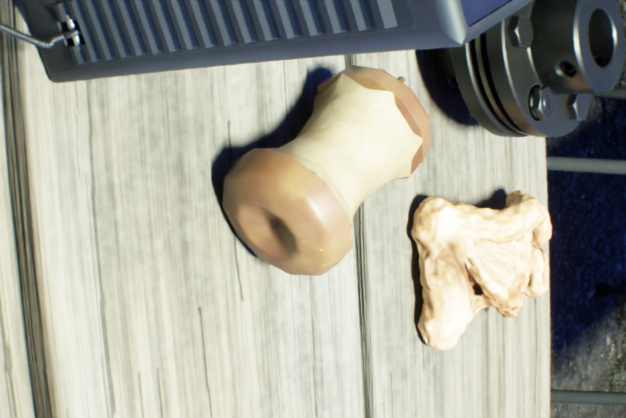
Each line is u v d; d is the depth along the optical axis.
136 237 0.265
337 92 0.292
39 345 0.252
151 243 0.269
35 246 0.247
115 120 0.258
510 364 0.404
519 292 0.368
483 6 0.163
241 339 0.295
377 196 0.336
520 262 0.368
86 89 0.251
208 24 0.194
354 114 0.286
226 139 0.287
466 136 0.372
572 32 0.314
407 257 0.350
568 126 0.348
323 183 0.263
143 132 0.265
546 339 0.424
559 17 0.317
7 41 0.243
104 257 0.258
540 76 0.330
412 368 0.355
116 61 0.219
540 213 0.369
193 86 0.277
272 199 0.265
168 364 0.275
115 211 0.260
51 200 0.245
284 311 0.307
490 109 0.337
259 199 0.267
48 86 0.243
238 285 0.293
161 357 0.273
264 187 0.265
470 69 0.327
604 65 0.331
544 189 0.416
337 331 0.325
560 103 0.343
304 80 0.308
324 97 0.299
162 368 0.274
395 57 0.340
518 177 0.400
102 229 0.257
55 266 0.247
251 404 0.299
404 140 0.290
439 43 0.162
